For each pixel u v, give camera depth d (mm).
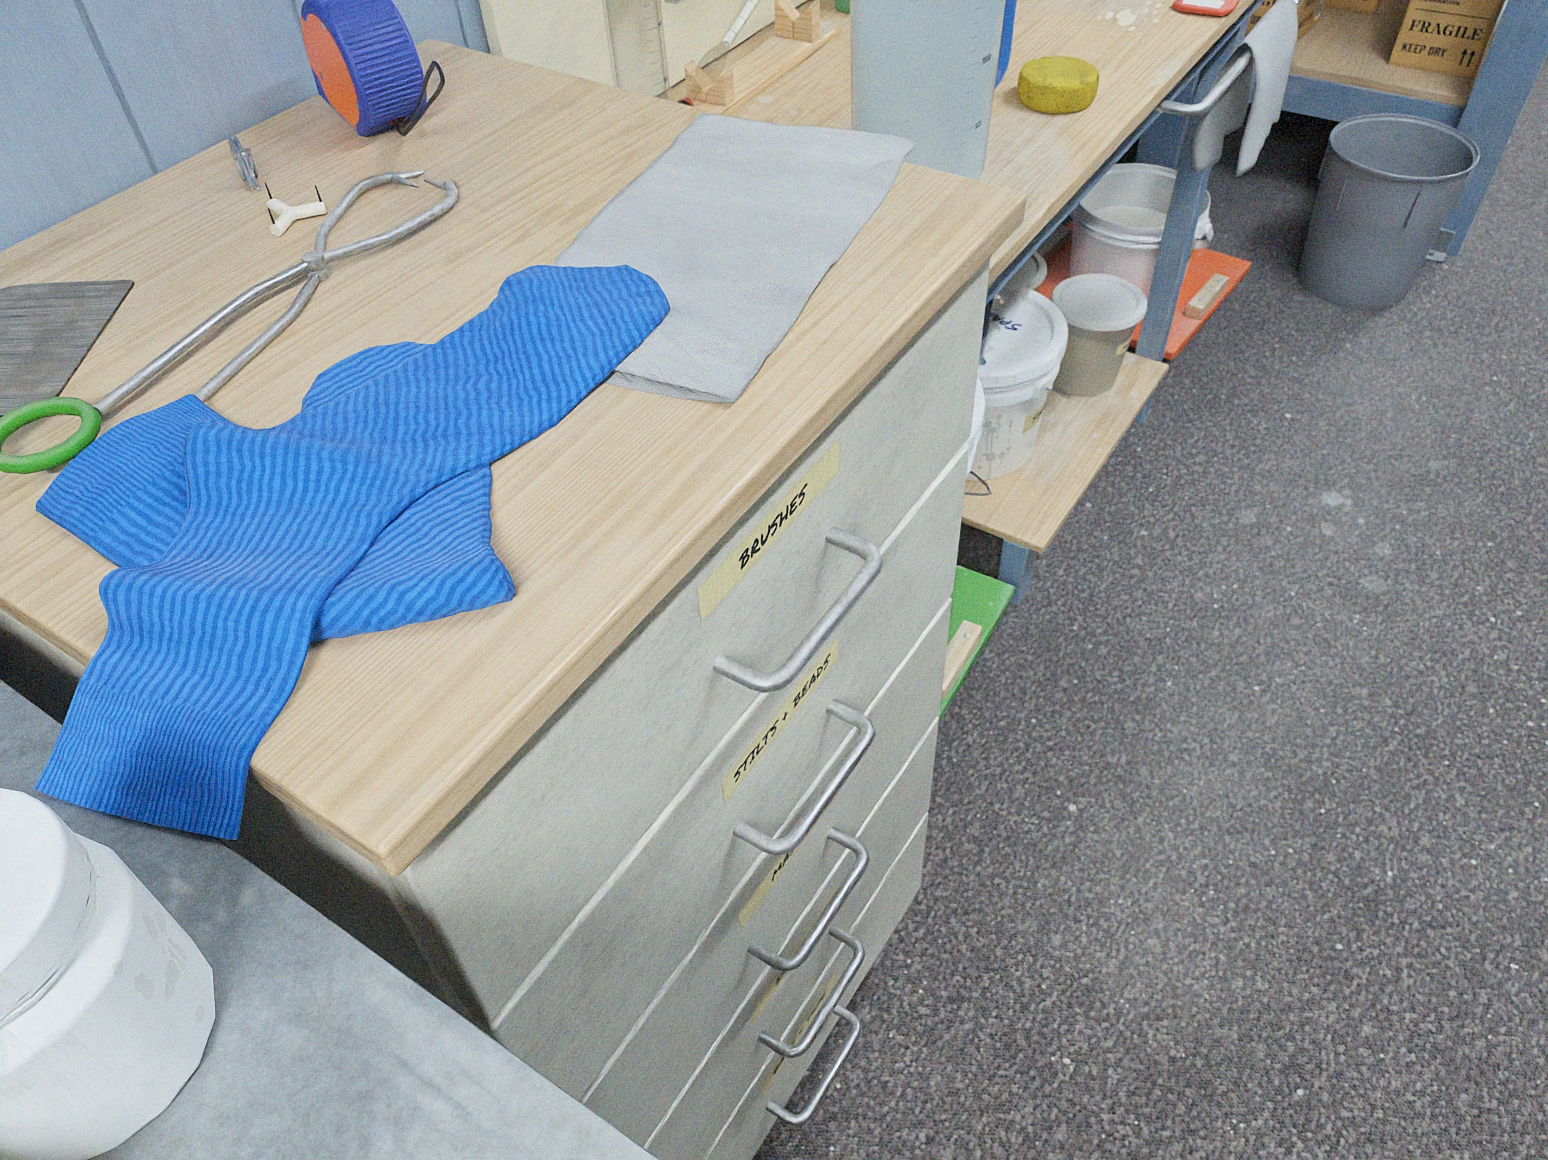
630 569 468
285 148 744
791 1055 919
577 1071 634
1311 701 1511
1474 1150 1130
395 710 423
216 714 418
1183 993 1250
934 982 1269
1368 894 1321
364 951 379
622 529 484
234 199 699
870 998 1260
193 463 486
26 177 667
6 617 531
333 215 668
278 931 385
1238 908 1315
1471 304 2114
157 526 488
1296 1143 1141
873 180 676
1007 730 1499
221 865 403
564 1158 332
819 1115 1178
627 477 507
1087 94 1030
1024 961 1282
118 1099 325
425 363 558
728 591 562
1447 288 2153
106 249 663
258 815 493
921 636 893
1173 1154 1139
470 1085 348
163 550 480
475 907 474
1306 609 1622
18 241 676
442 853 438
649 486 503
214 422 494
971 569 1701
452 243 652
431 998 367
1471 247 2246
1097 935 1300
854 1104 1184
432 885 441
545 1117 340
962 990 1262
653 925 647
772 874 795
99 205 700
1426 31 2122
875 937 1165
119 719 427
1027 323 1572
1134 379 1789
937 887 1348
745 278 604
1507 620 1593
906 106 881
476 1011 520
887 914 1171
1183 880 1342
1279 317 2110
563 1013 589
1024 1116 1169
